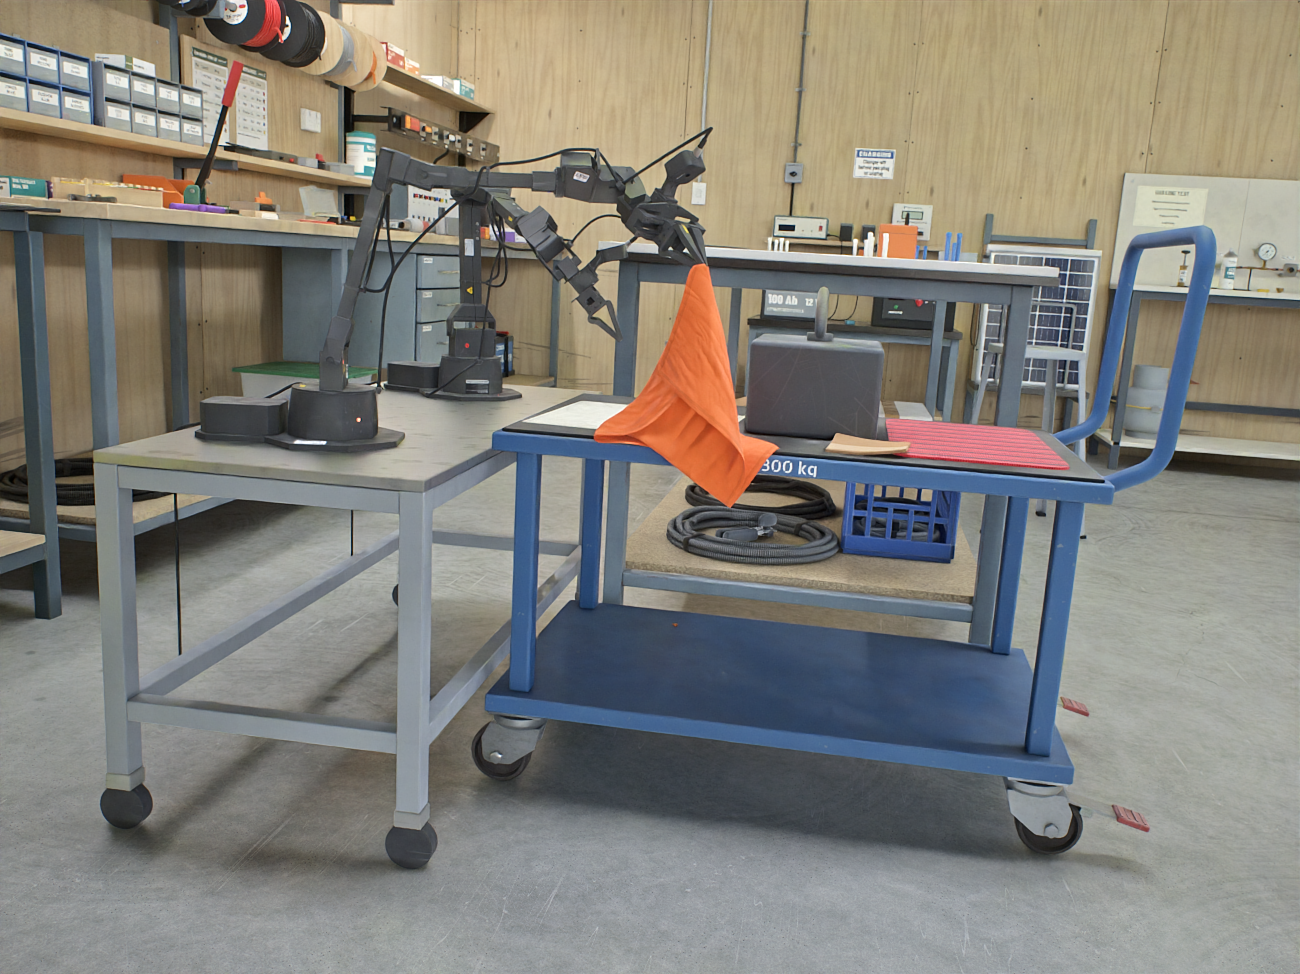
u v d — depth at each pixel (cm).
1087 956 145.2
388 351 424.5
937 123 574.9
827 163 587.7
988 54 564.8
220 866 153.7
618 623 216.0
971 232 582.2
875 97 577.6
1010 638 210.4
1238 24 543.6
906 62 571.9
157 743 189.6
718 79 588.9
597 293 203.5
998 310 557.1
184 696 209.5
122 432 355.9
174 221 262.8
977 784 193.0
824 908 152.5
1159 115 556.9
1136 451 589.0
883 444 171.9
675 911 149.7
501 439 169.0
